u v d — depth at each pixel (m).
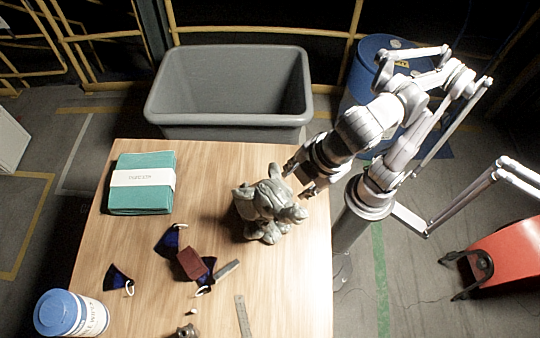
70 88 2.483
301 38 4.712
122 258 0.821
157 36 1.970
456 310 1.471
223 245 0.851
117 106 2.328
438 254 1.665
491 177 0.534
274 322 0.735
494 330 1.398
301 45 4.600
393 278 1.600
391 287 1.572
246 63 1.681
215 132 1.447
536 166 2.019
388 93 0.370
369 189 0.797
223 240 0.859
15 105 2.393
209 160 1.007
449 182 1.942
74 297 0.591
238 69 1.717
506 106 2.107
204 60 1.665
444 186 1.925
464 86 0.521
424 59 1.559
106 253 0.826
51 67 4.498
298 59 1.614
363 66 1.516
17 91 2.491
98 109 2.317
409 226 0.868
